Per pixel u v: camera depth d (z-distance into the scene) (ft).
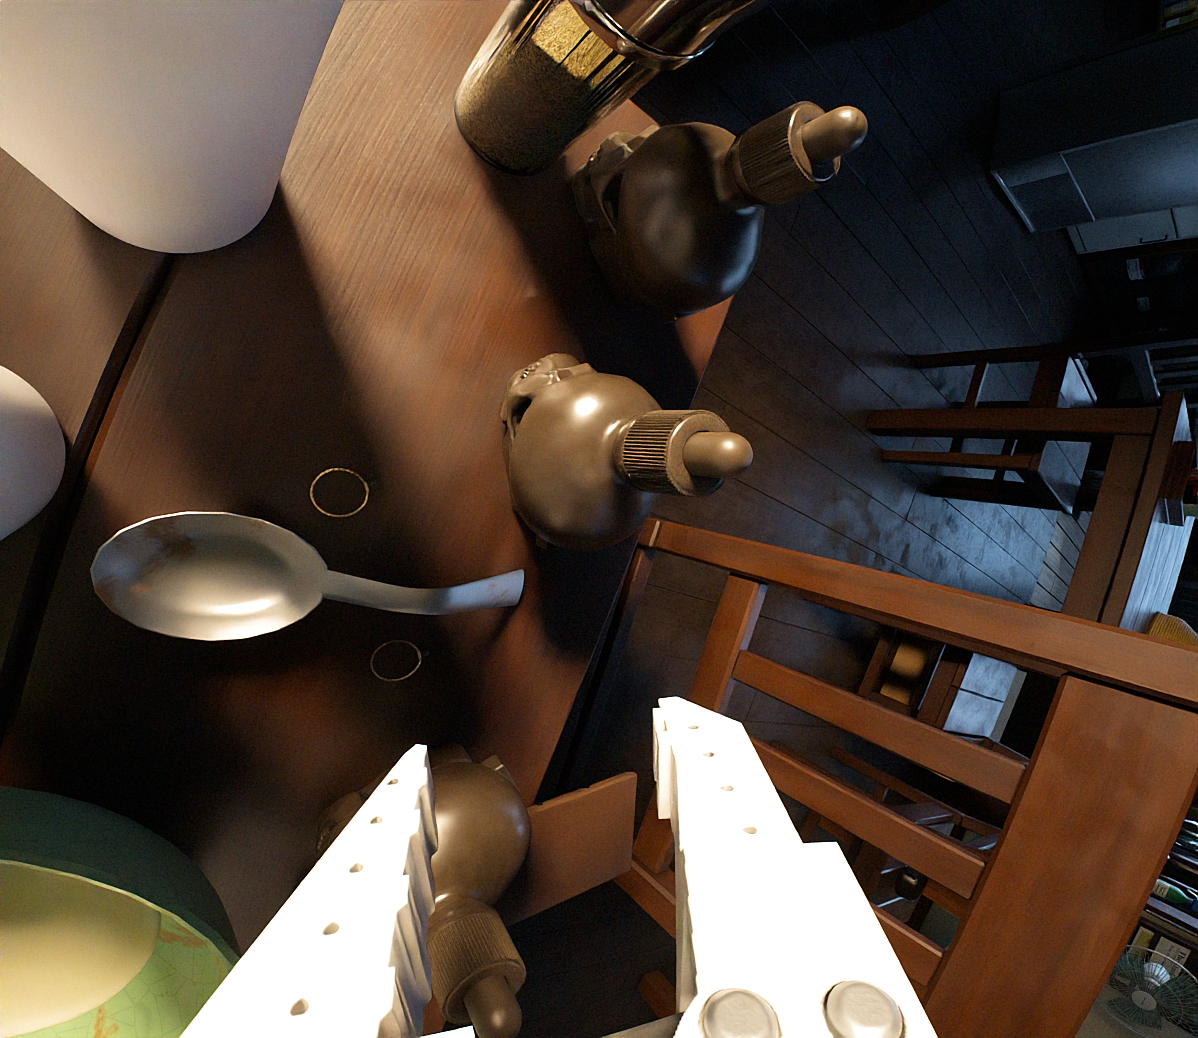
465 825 0.514
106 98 0.176
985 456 4.624
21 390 0.350
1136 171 4.904
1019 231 6.449
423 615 0.646
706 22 0.334
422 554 0.630
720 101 3.517
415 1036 0.175
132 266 0.426
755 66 3.618
